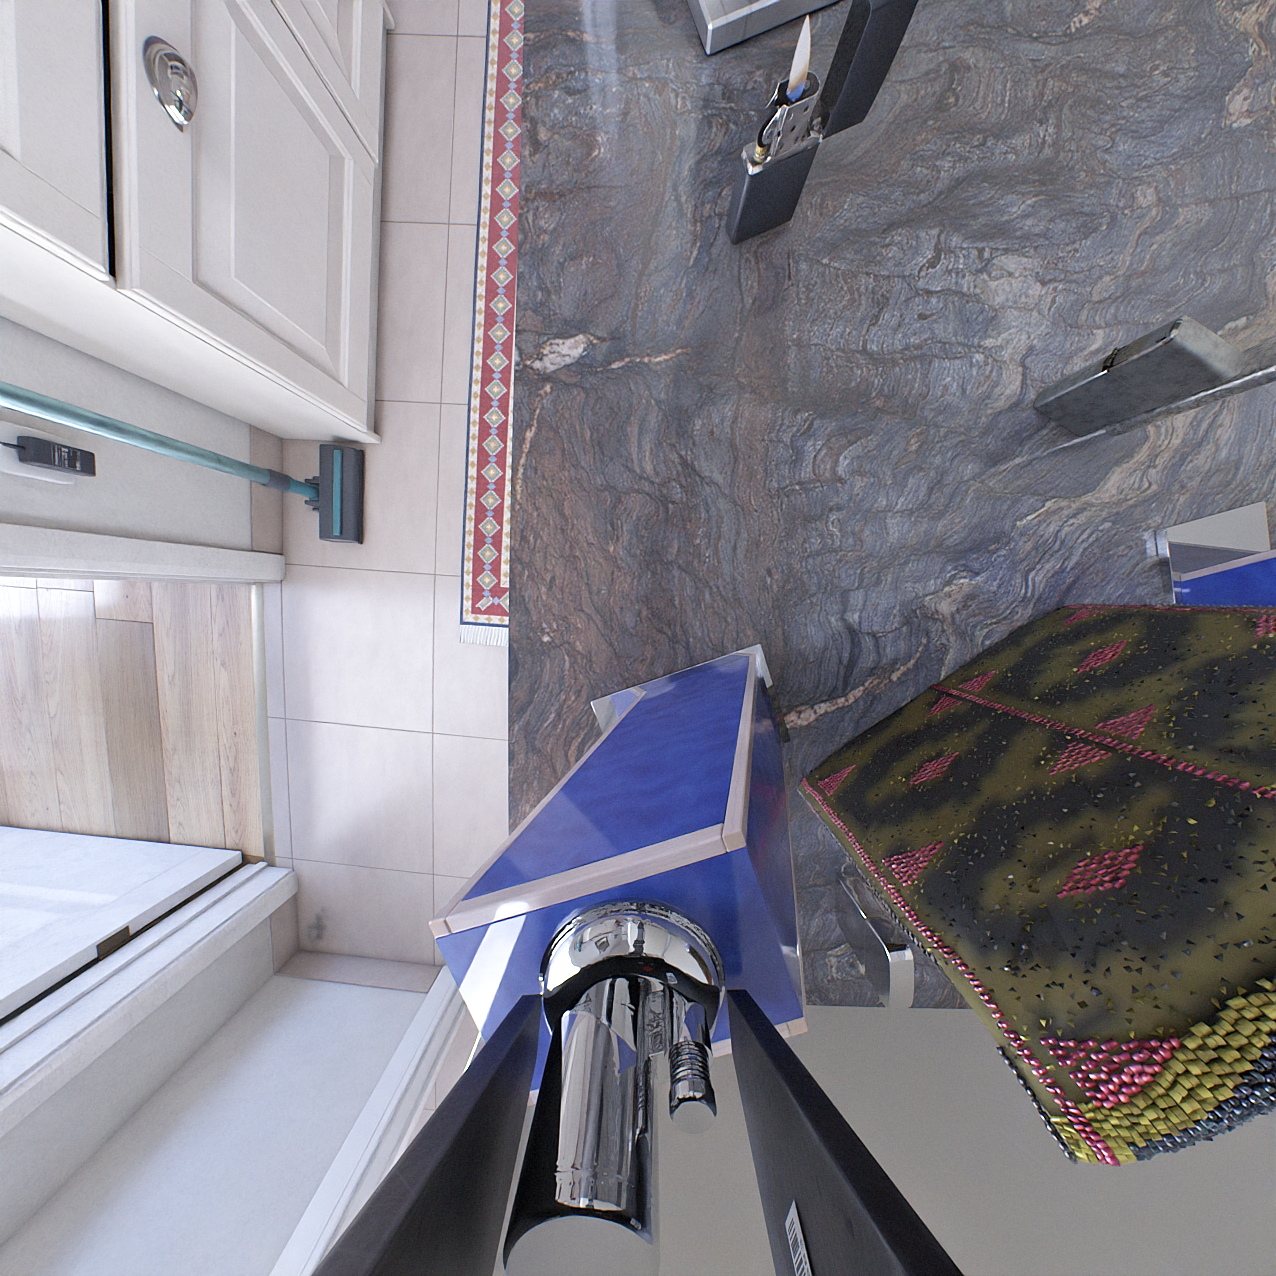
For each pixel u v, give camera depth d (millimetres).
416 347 887
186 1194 614
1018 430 197
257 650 970
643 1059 59
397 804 1010
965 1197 155
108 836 1039
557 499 205
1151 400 162
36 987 658
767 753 137
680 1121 52
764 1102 51
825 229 189
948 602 208
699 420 200
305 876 1039
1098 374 165
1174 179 182
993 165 184
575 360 198
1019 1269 136
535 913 75
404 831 1018
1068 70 178
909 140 183
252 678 981
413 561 941
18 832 1017
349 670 973
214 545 792
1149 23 175
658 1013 65
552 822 100
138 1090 707
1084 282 189
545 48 182
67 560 574
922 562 206
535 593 211
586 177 188
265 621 963
